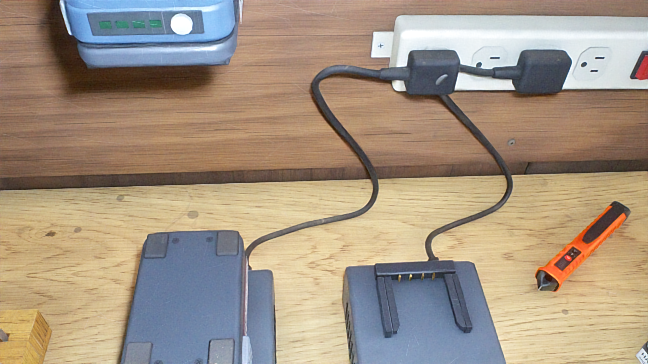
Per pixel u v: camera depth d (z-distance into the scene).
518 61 0.435
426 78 0.423
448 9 0.441
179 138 0.518
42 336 0.433
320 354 0.447
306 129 0.521
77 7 0.220
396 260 0.517
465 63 0.441
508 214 0.563
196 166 0.545
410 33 0.420
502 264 0.517
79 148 0.517
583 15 0.453
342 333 0.461
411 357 0.391
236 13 0.247
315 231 0.540
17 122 0.489
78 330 0.454
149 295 0.352
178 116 0.499
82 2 0.218
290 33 0.447
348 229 0.543
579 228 0.552
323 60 0.468
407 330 0.407
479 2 0.438
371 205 0.551
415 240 0.535
